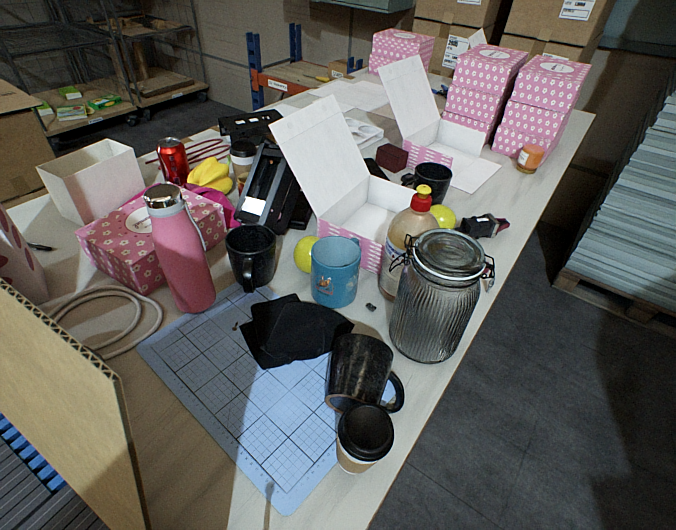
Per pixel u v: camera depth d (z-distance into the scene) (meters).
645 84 1.878
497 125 1.266
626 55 1.862
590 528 1.246
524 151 1.097
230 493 0.475
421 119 1.129
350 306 0.711
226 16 3.137
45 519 0.391
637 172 1.579
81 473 0.256
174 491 0.473
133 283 0.688
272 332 0.629
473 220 0.862
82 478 0.261
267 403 0.561
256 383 0.584
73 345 0.166
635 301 1.847
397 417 0.558
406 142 1.068
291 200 0.792
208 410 0.548
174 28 3.223
